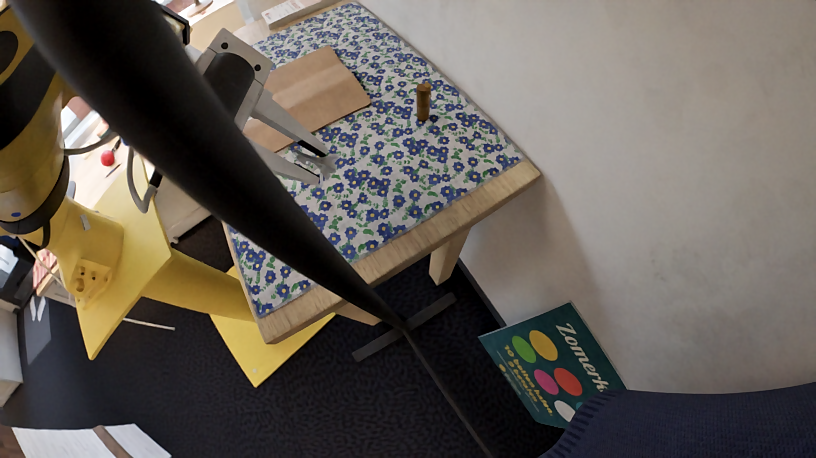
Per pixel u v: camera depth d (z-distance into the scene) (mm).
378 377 978
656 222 262
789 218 103
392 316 482
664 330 299
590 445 220
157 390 903
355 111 464
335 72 499
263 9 1219
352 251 368
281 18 601
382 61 520
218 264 1169
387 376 979
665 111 196
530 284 651
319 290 349
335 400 941
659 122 208
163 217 1032
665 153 217
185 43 156
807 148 72
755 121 114
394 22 561
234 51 190
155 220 419
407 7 483
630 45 193
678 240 239
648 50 179
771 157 109
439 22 432
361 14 607
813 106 55
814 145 64
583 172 341
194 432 840
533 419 880
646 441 156
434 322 1058
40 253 721
